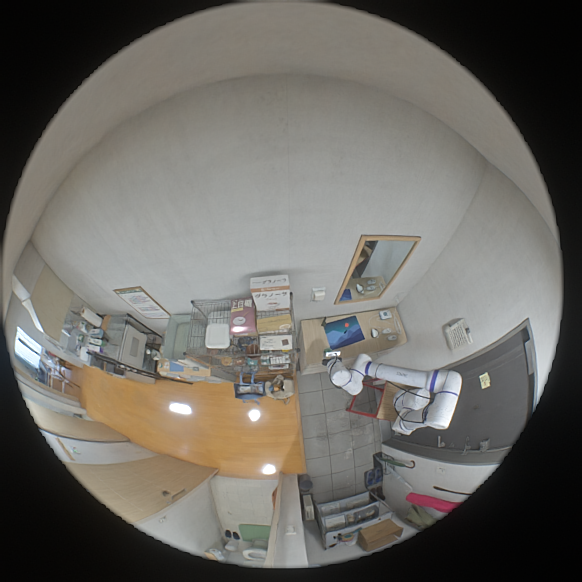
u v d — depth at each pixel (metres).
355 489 0.931
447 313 0.795
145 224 0.540
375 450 1.263
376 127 0.332
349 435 1.457
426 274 1.005
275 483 1.113
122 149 0.273
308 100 0.285
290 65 0.156
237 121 0.325
